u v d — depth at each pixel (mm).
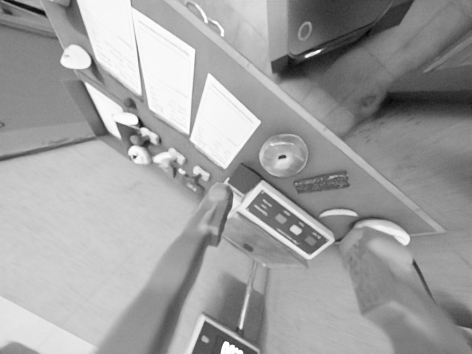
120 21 221
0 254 279
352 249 64
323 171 249
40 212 342
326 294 337
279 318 400
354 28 389
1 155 356
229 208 84
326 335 289
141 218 451
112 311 308
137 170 547
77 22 259
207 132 302
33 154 405
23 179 362
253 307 465
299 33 438
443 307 200
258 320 449
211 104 252
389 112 566
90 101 409
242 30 648
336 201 281
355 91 623
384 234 56
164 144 410
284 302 420
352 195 256
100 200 422
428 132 379
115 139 521
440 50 469
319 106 718
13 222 311
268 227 330
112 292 325
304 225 316
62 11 256
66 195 388
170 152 393
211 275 457
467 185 255
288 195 330
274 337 378
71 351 256
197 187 476
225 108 245
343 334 268
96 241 363
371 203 251
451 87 346
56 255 315
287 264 401
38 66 603
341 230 333
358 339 248
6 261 277
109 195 443
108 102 379
